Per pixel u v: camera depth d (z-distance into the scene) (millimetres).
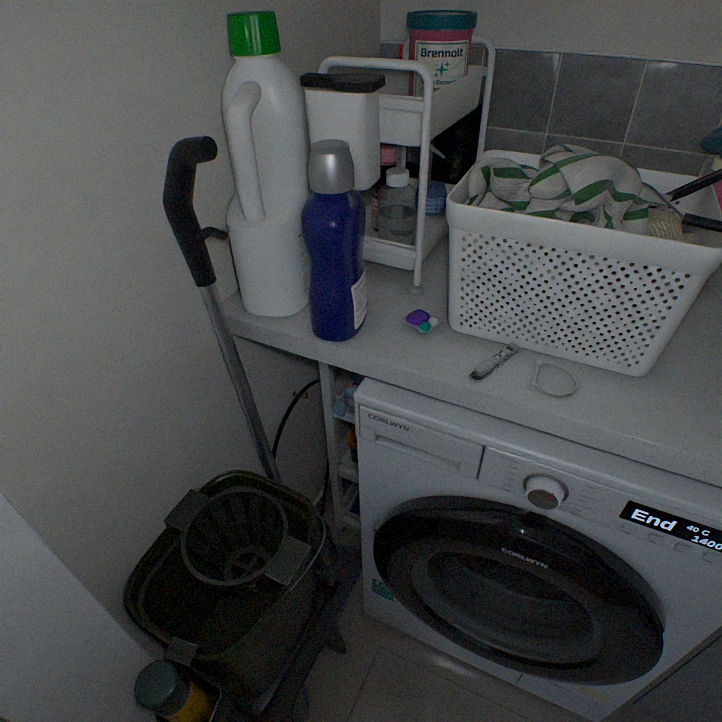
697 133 856
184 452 802
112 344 608
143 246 611
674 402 583
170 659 617
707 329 694
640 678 843
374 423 735
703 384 605
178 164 558
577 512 650
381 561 911
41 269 496
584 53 864
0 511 412
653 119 876
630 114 889
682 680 823
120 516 702
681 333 688
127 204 571
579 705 1018
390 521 835
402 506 826
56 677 520
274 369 1000
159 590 771
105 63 494
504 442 636
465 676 1140
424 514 768
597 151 953
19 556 441
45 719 519
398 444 755
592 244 527
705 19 761
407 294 784
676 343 671
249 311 746
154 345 676
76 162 498
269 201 671
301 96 625
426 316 706
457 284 646
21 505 546
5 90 415
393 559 876
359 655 1185
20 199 456
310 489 1365
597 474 593
